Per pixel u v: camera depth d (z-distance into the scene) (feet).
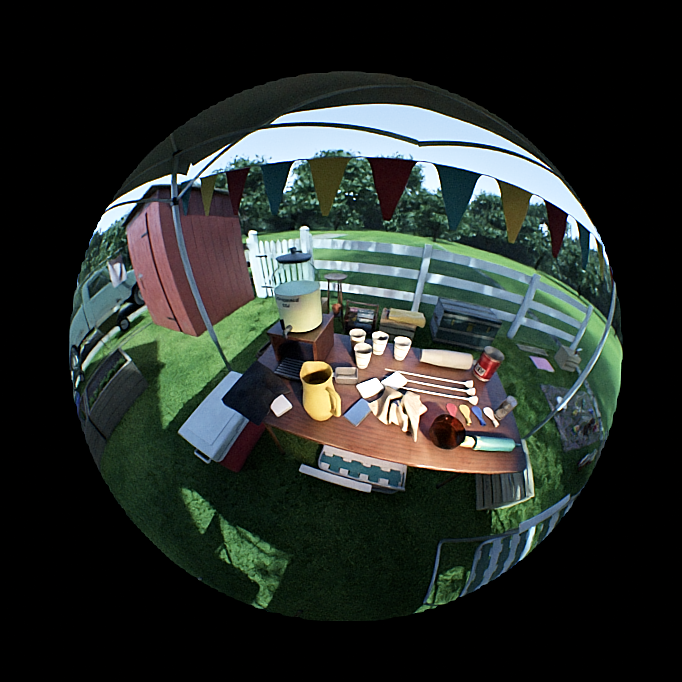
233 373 4.093
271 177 1.582
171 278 5.451
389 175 1.359
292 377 2.406
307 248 8.322
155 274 5.508
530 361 6.280
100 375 3.130
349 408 2.091
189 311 6.577
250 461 3.441
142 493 1.848
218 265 7.519
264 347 6.574
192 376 5.328
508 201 1.097
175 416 4.007
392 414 1.896
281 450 3.480
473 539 1.456
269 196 1.739
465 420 1.914
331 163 1.394
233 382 3.852
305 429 1.856
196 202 5.058
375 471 3.219
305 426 1.884
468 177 1.124
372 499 2.971
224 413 3.183
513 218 1.180
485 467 1.421
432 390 2.310
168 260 4.946
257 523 2.408
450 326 6.622
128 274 8.683
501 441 1.491
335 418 1.979
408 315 6.720
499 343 7.434
